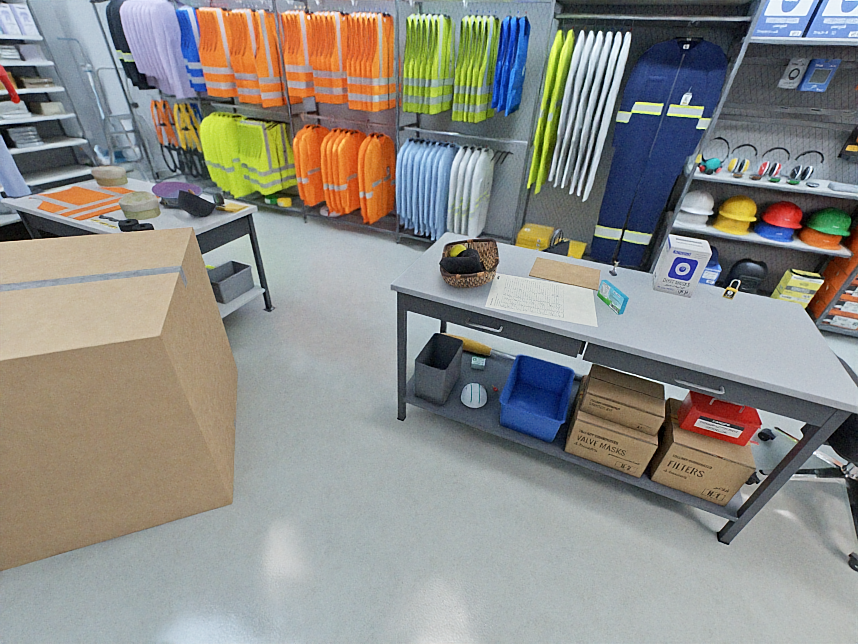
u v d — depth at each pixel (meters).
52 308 1.293
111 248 1.666
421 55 3.012
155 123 4.765
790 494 1.877
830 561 1.634
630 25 2.800
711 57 2.581
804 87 2.534
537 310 1.534
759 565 1.607
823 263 3.077
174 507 1.609
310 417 2.130
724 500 1.603
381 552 1.581
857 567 1.596
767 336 1.456
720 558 1.622
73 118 5.328
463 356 2.336
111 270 1.514
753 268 2.998
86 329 1.210
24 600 1.407
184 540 1.589
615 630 1.403
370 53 3.157
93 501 1.451
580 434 1.717
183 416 1.388
